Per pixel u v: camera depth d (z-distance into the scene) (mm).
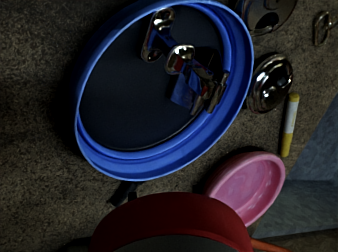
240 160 553
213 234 180
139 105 452
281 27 504
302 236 1234
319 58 568
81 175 469
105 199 506
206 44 457
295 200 1248
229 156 580
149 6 370
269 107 530
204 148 495
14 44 360
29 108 397
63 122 423
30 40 365
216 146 556
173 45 386
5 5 341
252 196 638
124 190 498
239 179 602
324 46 560
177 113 487
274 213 1139
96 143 445
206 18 441
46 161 437
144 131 476
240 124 557
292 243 1183
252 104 512
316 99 611
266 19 479
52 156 437
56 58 385
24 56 370
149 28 398
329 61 581
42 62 380
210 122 502
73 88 383
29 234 475
